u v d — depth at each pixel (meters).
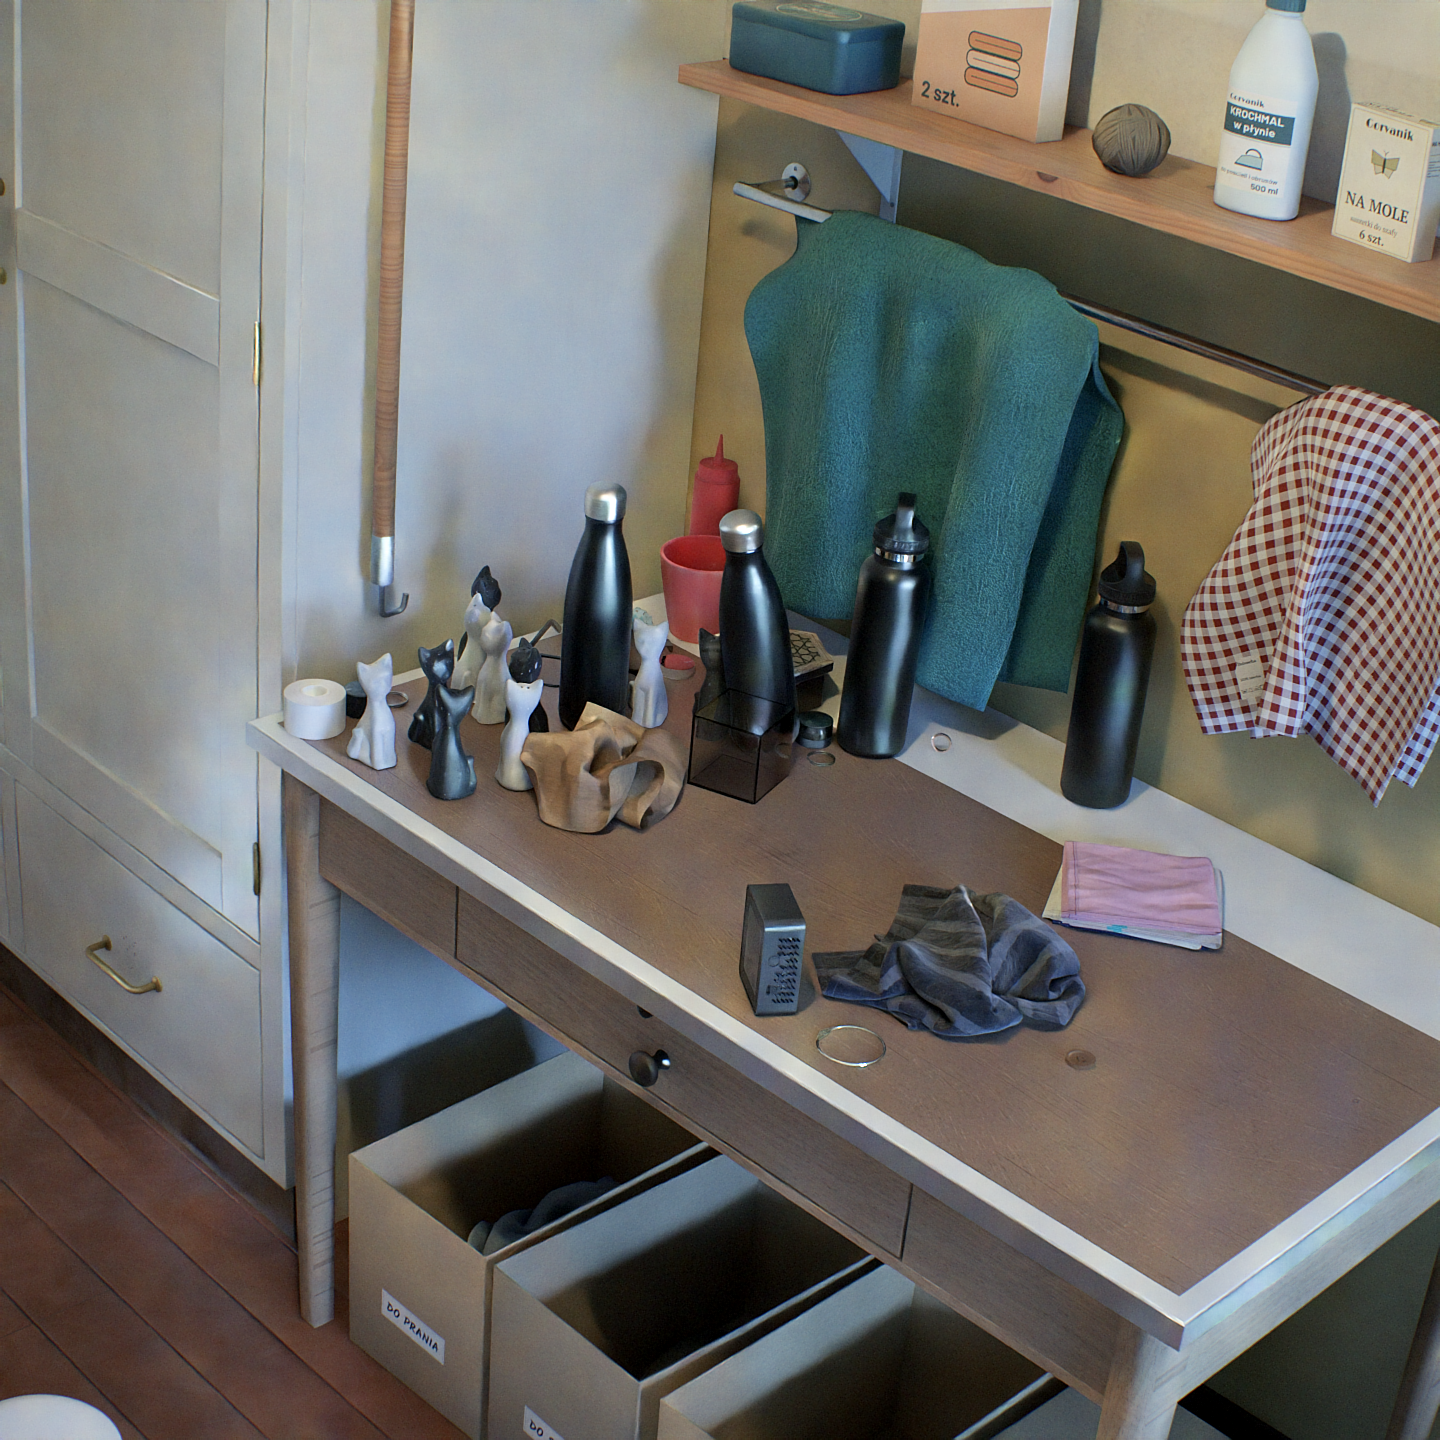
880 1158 1.969
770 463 2.749
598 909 2.238
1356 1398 2.579
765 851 2.361
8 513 3.013
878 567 2.480
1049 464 2.449
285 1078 2.860
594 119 2.657
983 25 2.347
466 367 2.660
